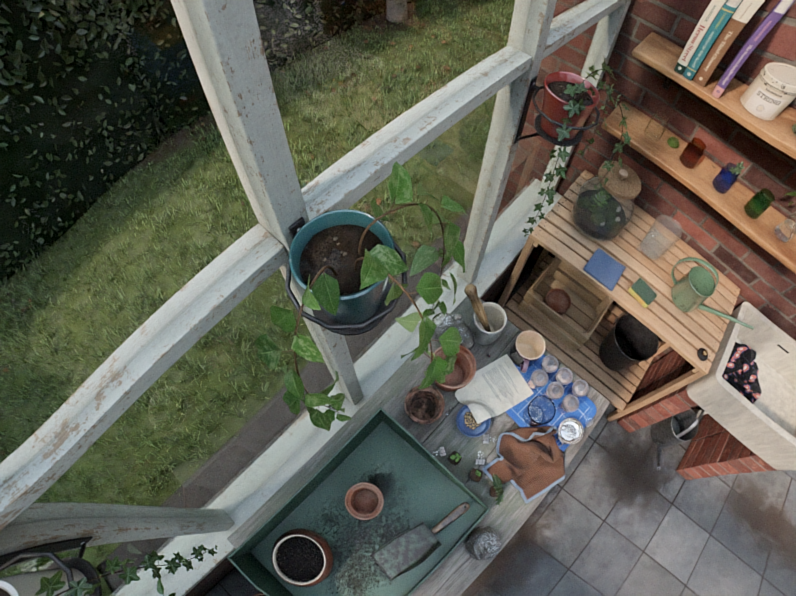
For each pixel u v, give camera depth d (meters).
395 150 0.660
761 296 1.371
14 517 0.423
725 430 1.682
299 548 1.010
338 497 1.114
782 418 1.345
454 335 0.503
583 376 1.960
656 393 1.596
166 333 0.519
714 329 1.356
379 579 1.005
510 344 1.327
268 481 1.350
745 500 1.780
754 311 1.381
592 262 1.479
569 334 2.053
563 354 2.014
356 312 0.532
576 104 0.738
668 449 1.950
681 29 1.006
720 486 1.827
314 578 0.978
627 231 1.566
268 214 0.533
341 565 1.022
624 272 1.469
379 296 0.533
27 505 0.429
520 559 1.741
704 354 1.290
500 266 1.734
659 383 1.810
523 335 1.267
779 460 1.234
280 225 0.535
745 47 0.797
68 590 0.372
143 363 0.499
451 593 0.987
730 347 1.315
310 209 0.607
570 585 1.660
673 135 1.266
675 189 1.422
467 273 1.644
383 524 1.079
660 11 1.013
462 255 0.602
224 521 1.203
